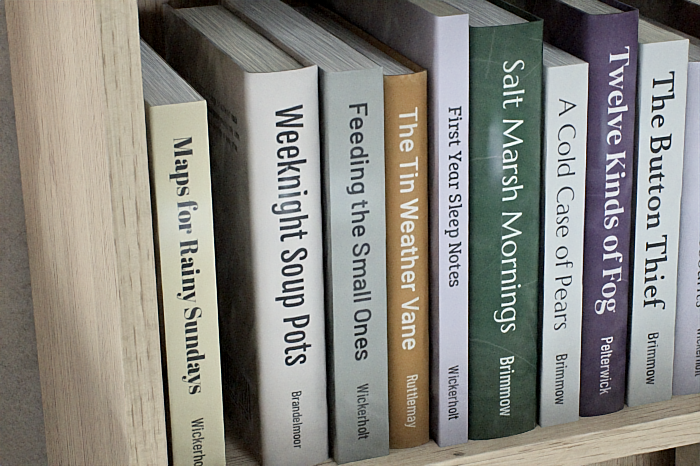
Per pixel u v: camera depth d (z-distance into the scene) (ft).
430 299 2.727
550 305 2.766
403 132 2.593
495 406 2.785
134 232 2.412
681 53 2.712
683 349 2.913
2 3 3.191
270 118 2.515
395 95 2.570
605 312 2.812
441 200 2.632
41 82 2.835
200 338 2.562
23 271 3.376
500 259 2.697
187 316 2.543
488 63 2.580
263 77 2.492
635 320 2.849
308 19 2.837
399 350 2.717
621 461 3.922
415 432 2.776
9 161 3.294
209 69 2.696
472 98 2.600
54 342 3.121
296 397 2.680
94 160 2.455
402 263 2.667
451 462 2.740
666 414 2.875
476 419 2.788
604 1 2.758
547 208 2.705
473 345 2.742
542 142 2.681
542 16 2.789
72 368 2.949
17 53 3.060
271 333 2.634
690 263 2.858
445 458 2.744
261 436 2.702
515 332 2.751
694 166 2.799
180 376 2.571
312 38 2.712
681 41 2.705
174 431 2.598
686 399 2.927
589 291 2.794
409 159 2.610
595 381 2.852
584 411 2.870
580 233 2.741
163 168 2.454
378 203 2.605
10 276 3.370
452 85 2.575
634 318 2.847
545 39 2.790
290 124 2.527
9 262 3.360
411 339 2.716
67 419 3.097
